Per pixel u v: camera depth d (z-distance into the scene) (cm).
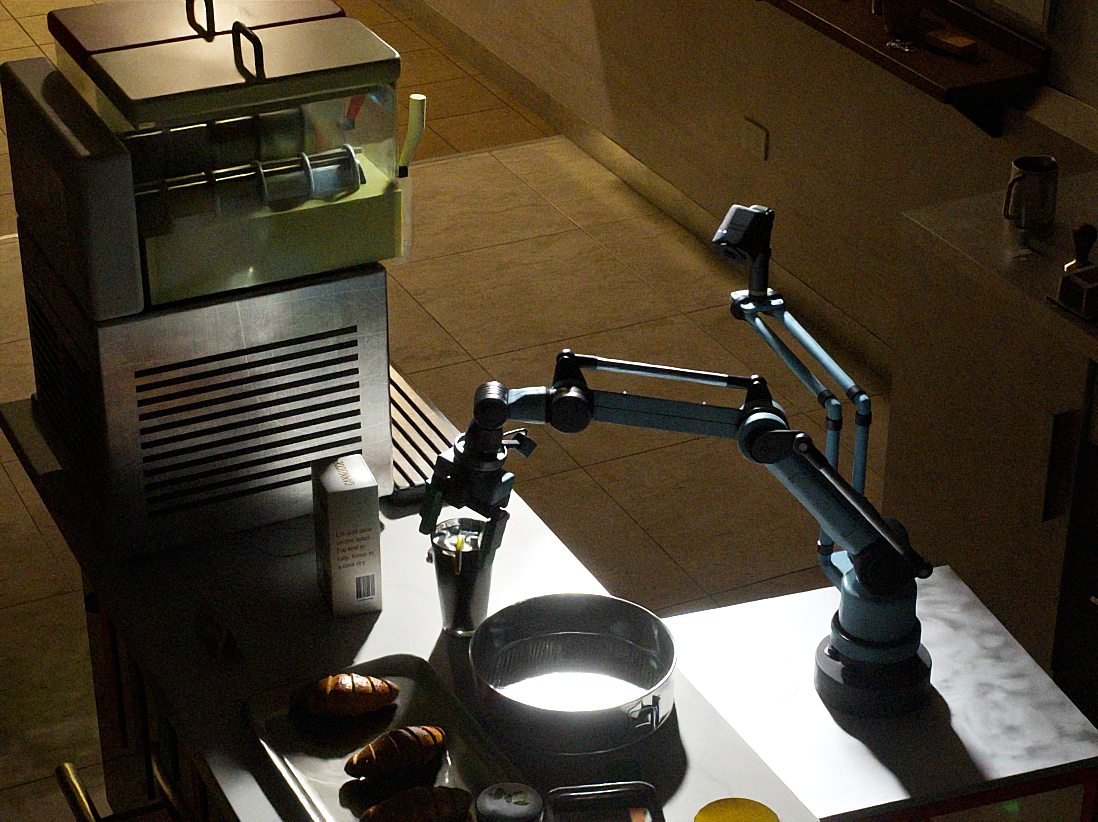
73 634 476.2
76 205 299.4
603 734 288.6
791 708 312.7
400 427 357.5
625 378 575.7
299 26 319.9
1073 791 432.4
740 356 586.4
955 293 434.2
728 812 260.1
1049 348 410.9
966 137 521.5
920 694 312.0
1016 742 306.3
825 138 576.6
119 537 321.9
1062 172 492.2
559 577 326.5
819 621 331.1
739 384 300.1
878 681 310.5
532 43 723.2
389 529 337.5
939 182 535.1
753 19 596.4
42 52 779.0
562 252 640.7
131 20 321.8
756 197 614.7
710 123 629.1
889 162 552.5
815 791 297.0
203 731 294.5
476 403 294.5
